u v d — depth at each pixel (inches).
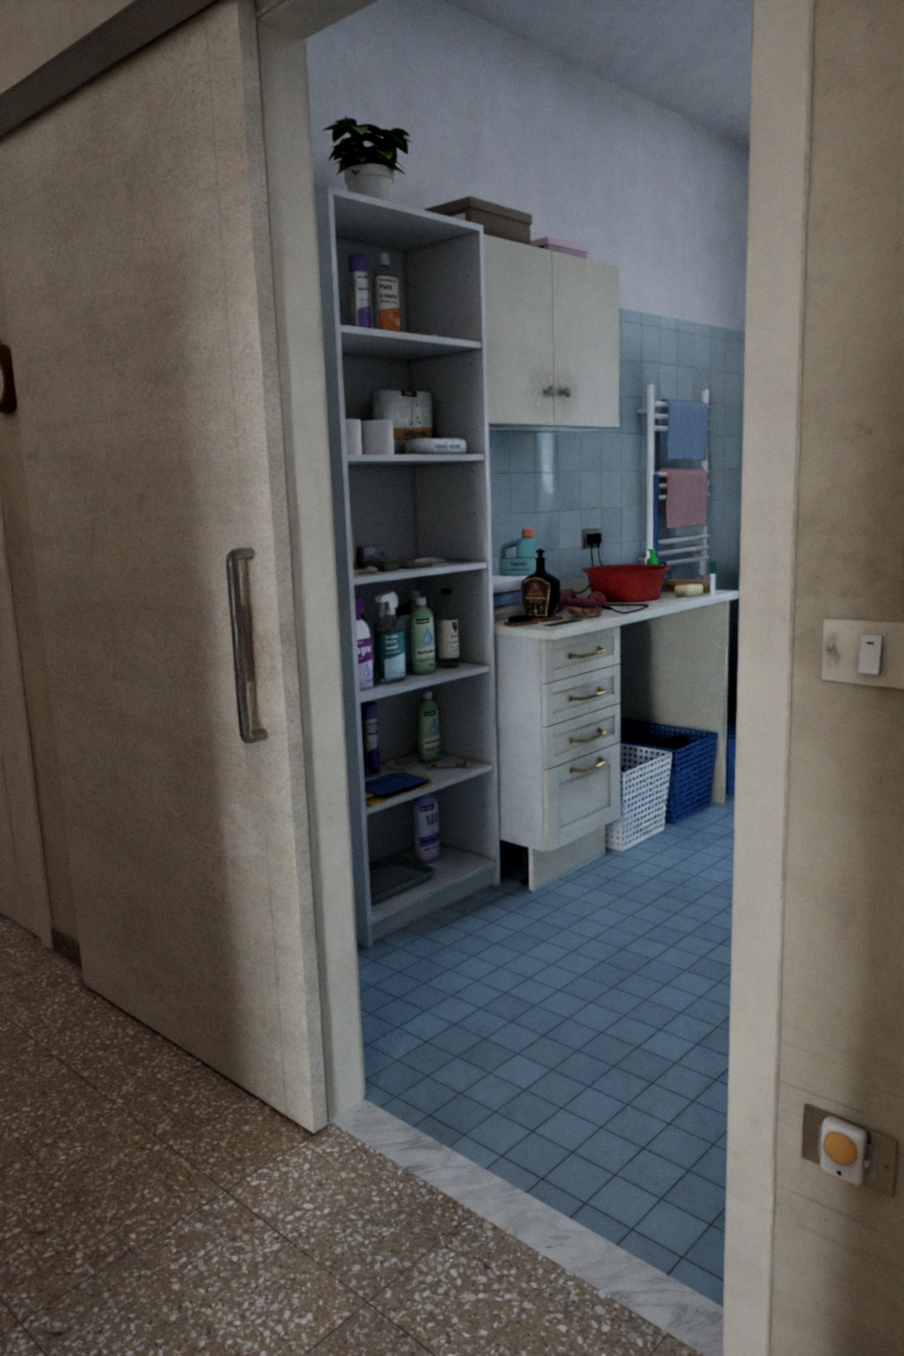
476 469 119.39
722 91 155.45
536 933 114.56
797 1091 51.49
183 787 84.66
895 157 41.12
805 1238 52.62
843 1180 50.53
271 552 70.83
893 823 45.76
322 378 73.15
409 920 118.03
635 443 165.05
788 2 42.55
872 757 45.92
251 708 75.76
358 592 121.88
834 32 41.93
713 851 137.65
